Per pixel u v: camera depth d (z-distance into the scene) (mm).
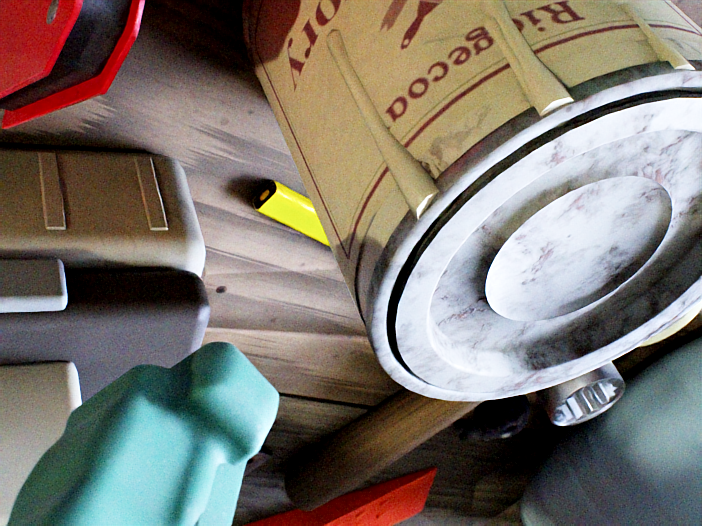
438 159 155
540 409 540
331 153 186
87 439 99
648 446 479
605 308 216
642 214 188
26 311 210
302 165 209
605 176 171
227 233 316
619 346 222
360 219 173
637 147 169
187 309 231
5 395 211
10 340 212
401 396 440
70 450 100
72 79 166
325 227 201
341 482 451
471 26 165
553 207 175
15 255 221
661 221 193
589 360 222
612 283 207
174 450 106
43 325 213
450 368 198
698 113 157
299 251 338
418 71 166
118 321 222
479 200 154
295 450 467
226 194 301
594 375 420
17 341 214
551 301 204
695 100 153
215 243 318
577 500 519
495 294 193
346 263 185
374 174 168
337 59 186
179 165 271
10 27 179
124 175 255
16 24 175
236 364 116
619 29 157
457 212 154
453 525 652
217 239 317
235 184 299
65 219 233
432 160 156
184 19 242
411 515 593
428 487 569
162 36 244
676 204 190
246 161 292
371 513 546
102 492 91
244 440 112
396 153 161
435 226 162
